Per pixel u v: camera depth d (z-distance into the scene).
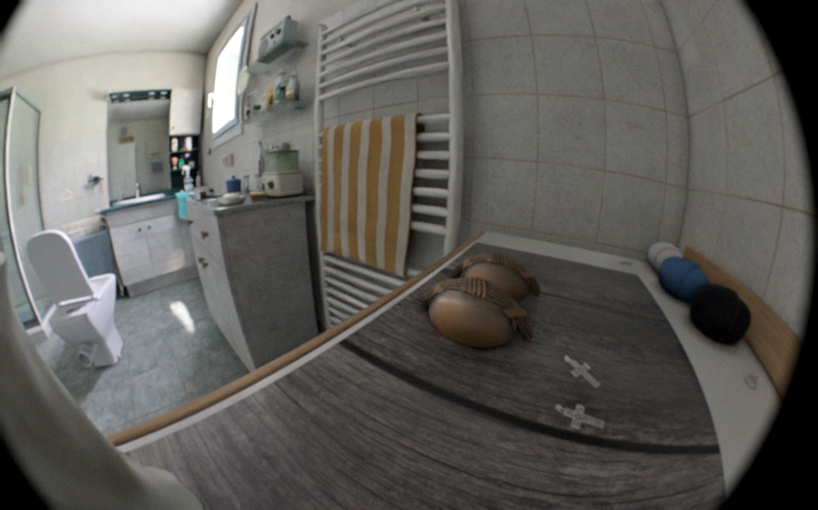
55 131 0.665
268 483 0.061
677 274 0.155
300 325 0.946
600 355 0.123
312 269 1.039
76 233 1.005
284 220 0.819
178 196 1.634
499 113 0.462
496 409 0.103
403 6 0.442
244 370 1.003
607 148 0.334
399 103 0.610
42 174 0.635
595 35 0.264
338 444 0.088
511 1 0.346
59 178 0.835
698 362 0.065
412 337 0.173
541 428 0.084
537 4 0.313
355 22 0.622
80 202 1.099
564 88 0.356
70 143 0.865
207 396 0.100
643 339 0.121
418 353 0.155
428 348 0.160
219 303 0.911
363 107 0.687
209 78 1.767
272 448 0.080
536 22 0.335
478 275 0.228
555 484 0.051
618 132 0.308
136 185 1.503
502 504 0.051
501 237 0.444
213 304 1.062
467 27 0.436
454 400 0.114
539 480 0.056
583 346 0.137
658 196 0.276
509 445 0.080
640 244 0.320
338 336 0.174
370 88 0.654
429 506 0.056
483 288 0.167
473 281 0.176
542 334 0.161
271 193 0.825
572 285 0.236
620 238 0.350
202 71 1.864
